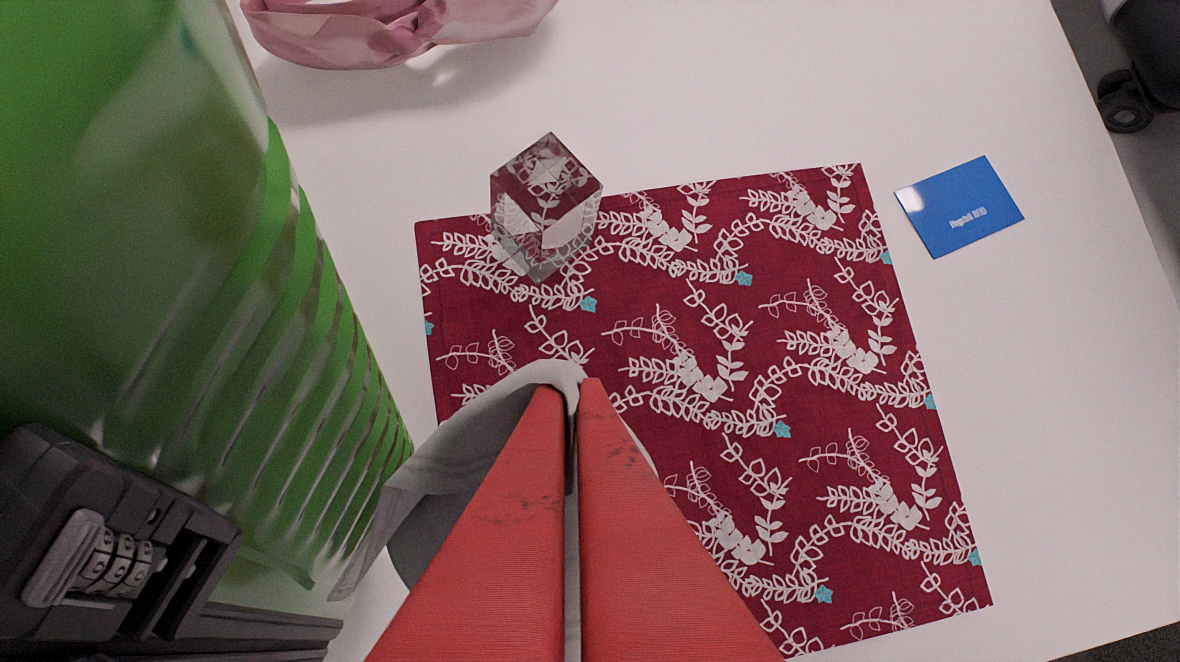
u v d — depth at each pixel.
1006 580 0.597
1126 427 0.642
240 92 0.152
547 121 0.676
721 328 0.635
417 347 0.612
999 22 0.750
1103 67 0.848
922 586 0.590
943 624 0.584
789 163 0.684
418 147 0.660
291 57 0.643
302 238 0.216
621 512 0.112
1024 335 0.657
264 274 0.188
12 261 0.111
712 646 0.088
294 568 0.321
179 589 0.196
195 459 0.197
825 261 0.660
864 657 0.573
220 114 0.145
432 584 0.097
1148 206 0.801
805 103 0.703
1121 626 0.594
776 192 0.674
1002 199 0.690
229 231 0.171
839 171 0.685
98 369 0.142
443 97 0.675
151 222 0.138
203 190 0.149
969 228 0.679
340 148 0.654
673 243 0.653
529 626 0.091
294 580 0.324
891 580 0.590
